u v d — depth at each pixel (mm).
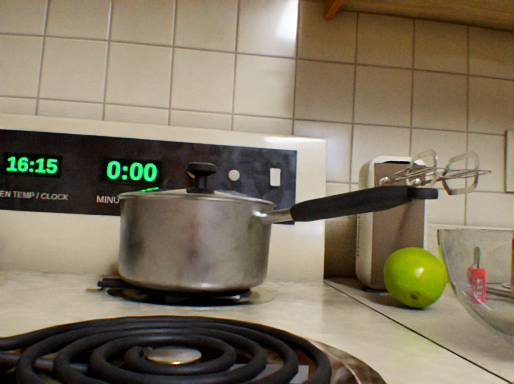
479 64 837
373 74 813
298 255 691
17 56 745
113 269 659
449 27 835
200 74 778
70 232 656
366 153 803
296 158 709
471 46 838
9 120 668
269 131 786
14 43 746
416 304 492
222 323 338
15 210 651
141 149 683
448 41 833
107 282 510
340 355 297
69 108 750
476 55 838
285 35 799
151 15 774
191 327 310
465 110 829
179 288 452
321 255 695
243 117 782
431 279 484
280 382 220
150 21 773
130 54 767
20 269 645
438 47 830
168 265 450
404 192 417
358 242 651
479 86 835
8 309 384
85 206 662
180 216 450
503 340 366
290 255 689
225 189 689
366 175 628
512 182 825
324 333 362
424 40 828
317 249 695
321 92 800
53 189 660
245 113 783
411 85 820
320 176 712
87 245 657
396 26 823
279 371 227
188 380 210
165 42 774
